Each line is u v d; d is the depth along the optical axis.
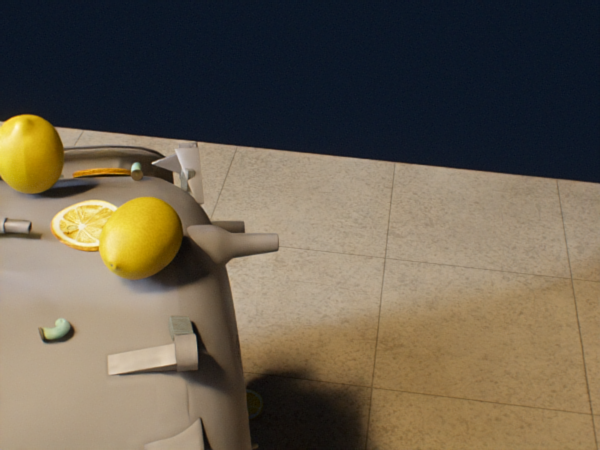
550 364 1.427
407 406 1.346
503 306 1.531
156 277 0.726
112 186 0.829
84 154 0.935
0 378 0.665
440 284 1.569
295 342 1.442
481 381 1.392
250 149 1.882
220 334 0.728
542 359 1.435
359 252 1.629
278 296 1.527
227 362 0.722
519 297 1.550
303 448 1.277
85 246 0.734
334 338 1.453
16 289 0.703
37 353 0.677
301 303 1.515
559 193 1.803
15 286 0.705
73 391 0.669
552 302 1.544
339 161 1.861
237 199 1.741
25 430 0.655
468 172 1.849
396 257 1.622
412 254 1.631
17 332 0.682
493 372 1.408
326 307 1.510
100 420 0.665
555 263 1.628
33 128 0.759
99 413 0.667
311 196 1.759
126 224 0.689
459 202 1.764
